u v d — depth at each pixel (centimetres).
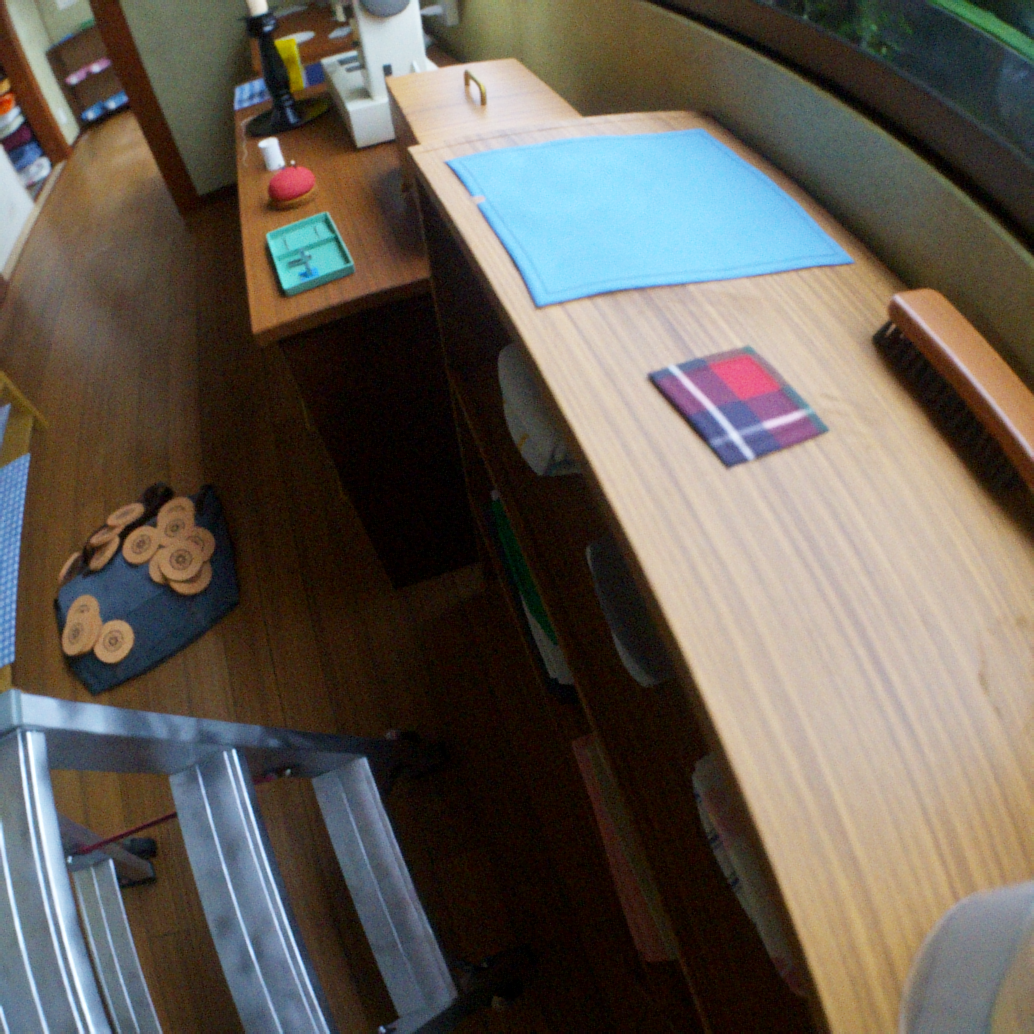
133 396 155.4
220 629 125.6
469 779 111.8
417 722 116.2
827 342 30.4
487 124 49.4
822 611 24.6
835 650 23.9
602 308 31.8
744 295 32.0
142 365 160.3
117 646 118.7
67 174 244.4
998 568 24.8
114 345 166.2
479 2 72.3
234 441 144.7
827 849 21.1
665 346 30.5
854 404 28.7
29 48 175.2
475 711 116.3
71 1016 32.1
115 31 110.2
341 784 83.8
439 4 81.6
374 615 124.6
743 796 22.2
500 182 37.6
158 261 183.2
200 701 120.0
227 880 56.6
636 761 49.3
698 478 27.2
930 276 31.1
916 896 20.0
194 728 57.1
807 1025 40.4
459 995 73.3
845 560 25.4
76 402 157.7
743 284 32.4
